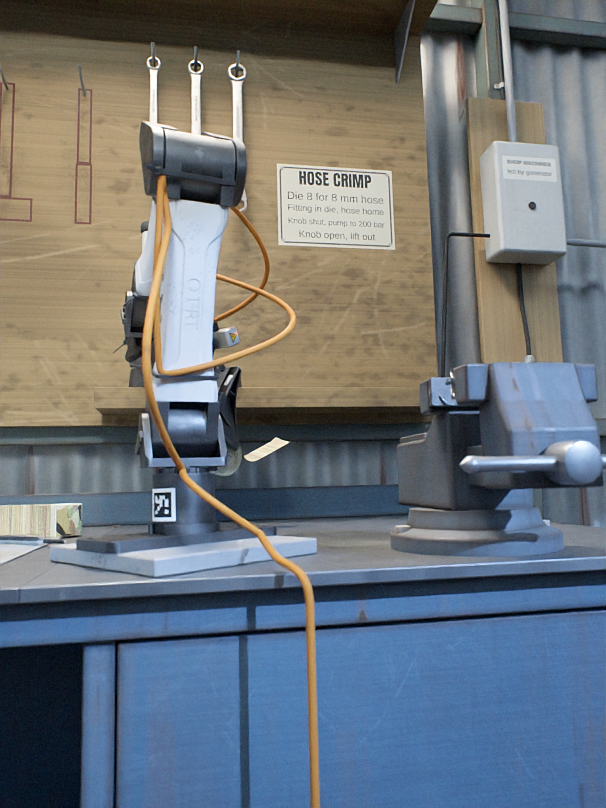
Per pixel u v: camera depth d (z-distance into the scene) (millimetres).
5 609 493
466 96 1466
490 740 558
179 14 1269
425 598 554
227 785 515
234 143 616
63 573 538
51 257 1162
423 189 1316
